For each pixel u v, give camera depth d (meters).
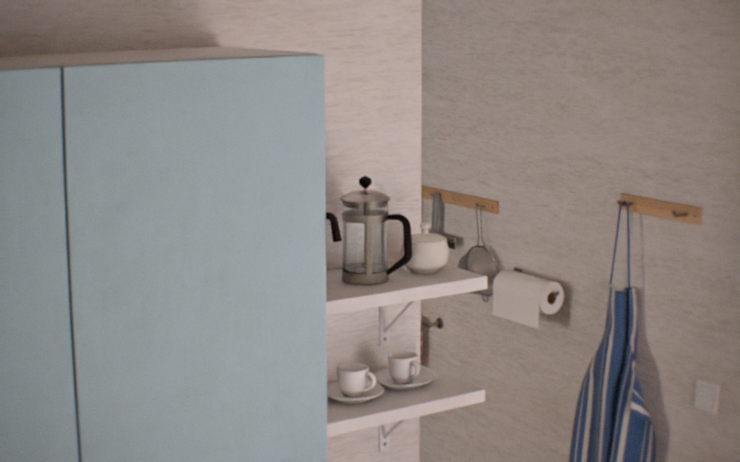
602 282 4.011
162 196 1.972
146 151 1.946
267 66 2.043
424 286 2.448
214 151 2.011
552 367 4.243
